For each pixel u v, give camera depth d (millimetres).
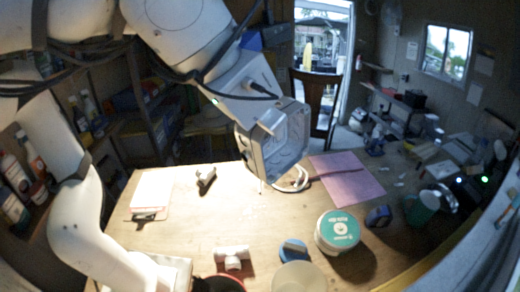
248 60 153
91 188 197
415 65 1510
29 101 98
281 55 2142
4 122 61
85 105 827
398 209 432
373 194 499
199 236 418
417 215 348
